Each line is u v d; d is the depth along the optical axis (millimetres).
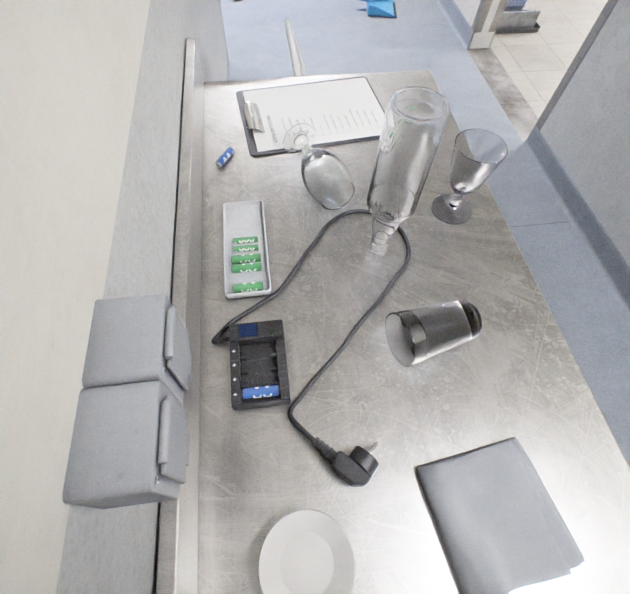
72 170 303
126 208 414
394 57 2683
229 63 2594
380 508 507
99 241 340
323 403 575
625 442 1417
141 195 469
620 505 514
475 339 632
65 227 284
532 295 677
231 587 463
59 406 255
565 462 540
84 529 271
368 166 833
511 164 2157
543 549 478
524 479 518
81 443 264
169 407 281
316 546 478
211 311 649
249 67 2590
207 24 1452
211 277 683
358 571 473
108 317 313
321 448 520
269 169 823
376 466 508
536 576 464
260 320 642
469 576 455
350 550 464
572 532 498
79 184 312
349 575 453
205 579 466
